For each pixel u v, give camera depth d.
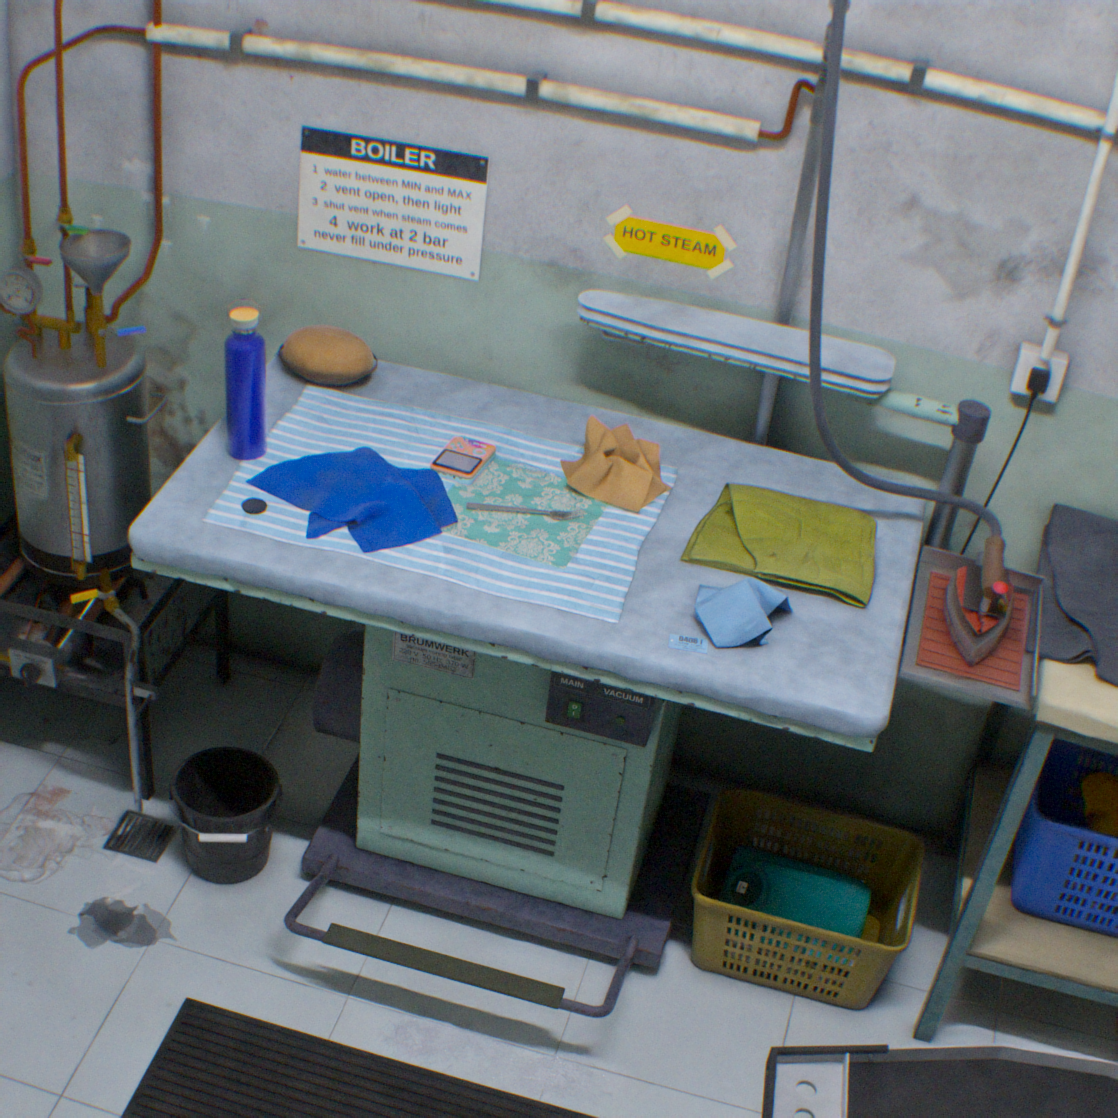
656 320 2.858
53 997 3.097
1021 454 2.995
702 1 2.610
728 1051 3.154
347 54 2.795
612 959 3.295
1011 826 2.812
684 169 2.821
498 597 2.662
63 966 3.153
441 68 2.771
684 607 2.687
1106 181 2.613
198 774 3.339
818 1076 2.201
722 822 3.383
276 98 2.930
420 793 3.188
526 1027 3.155
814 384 2.630
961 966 3.055
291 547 2.712
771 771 3.651
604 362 3.119
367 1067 3.044
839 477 3.018
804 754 3.595
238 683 3.784
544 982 3.019
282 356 3.157
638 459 2.884
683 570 2.760
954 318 2.861
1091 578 2.851
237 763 3.353
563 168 2.881
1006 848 2.846
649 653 2.594
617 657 2.595
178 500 2.783
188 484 2.819
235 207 3.104
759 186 2.804
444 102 2.855
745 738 3.612
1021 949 3.044
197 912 3.284
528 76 2.782
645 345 3.072
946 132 2.643
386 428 2.995
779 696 2.558
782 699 2.559
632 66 2.720
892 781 3.575
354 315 3.196
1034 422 2.945
